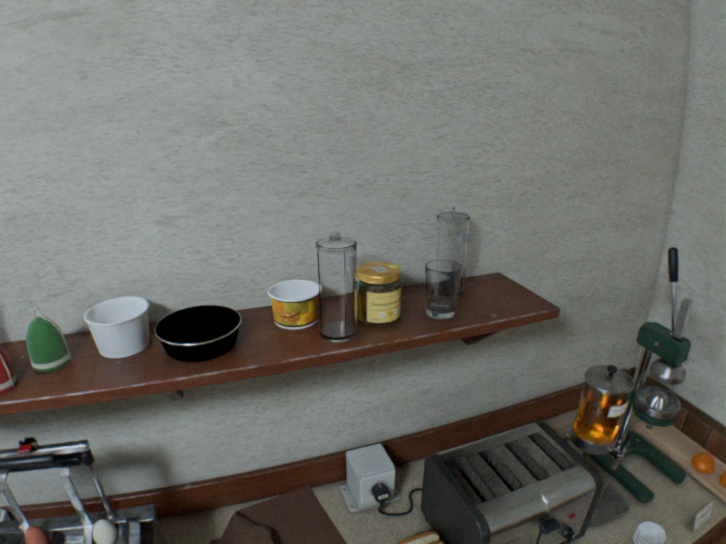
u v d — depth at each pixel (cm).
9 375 62.7
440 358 116.0
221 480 103.9
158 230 81.7
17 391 62.7
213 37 73.4
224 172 82.4
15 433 83.3
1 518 80.3
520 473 91.5
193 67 74.0
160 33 70.0
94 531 66.1
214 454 102.6
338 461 113.8
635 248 129.4
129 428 92.8
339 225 94.1
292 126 83.9
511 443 101.6
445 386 120.1
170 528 99.0
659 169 122.3
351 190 92.4
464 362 119.4
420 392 117.7
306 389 105.1
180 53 72.4
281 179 86.7
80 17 64.0
